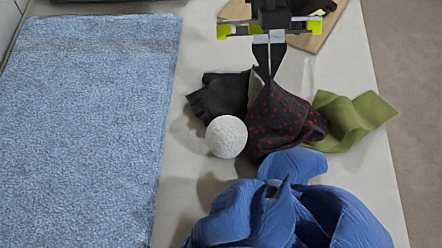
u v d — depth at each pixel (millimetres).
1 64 902
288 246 613
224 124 709
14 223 680
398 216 687
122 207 687
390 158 746
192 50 904
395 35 2092
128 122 779
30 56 881
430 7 2193
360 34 914
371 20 2155
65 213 687
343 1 959
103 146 754
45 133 775
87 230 669
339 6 950
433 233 1542
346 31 920
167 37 896
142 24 920
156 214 702
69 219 681
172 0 994
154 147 748
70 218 682
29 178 725
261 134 759
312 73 858
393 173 730
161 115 785
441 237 1533
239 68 872
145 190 702
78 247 655
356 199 626
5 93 833
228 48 904
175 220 696
